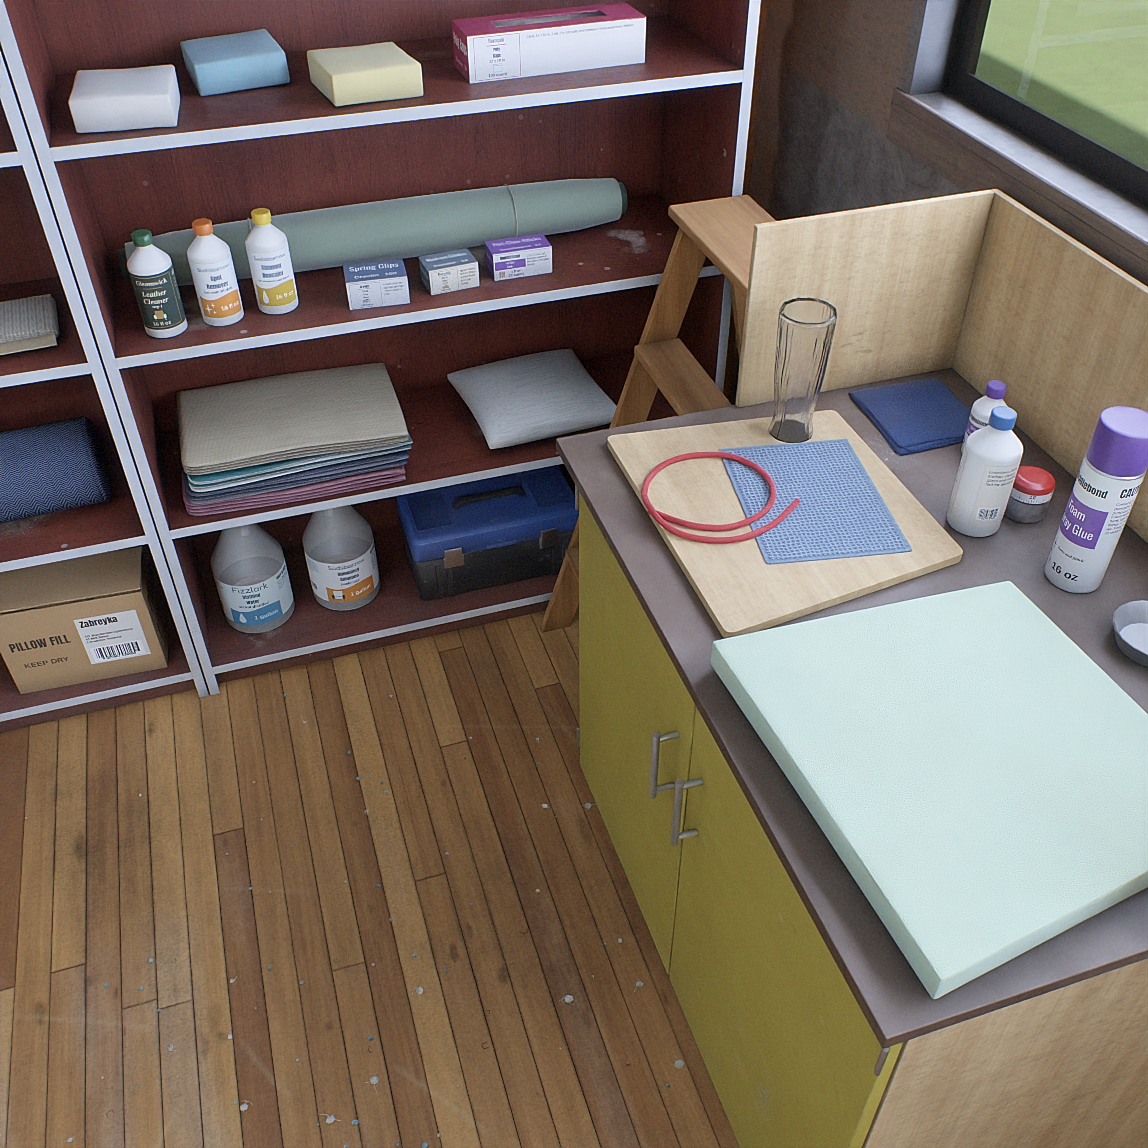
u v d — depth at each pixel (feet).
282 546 8.913
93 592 7.427
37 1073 6.032
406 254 7.125
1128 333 4.831
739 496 5.171
